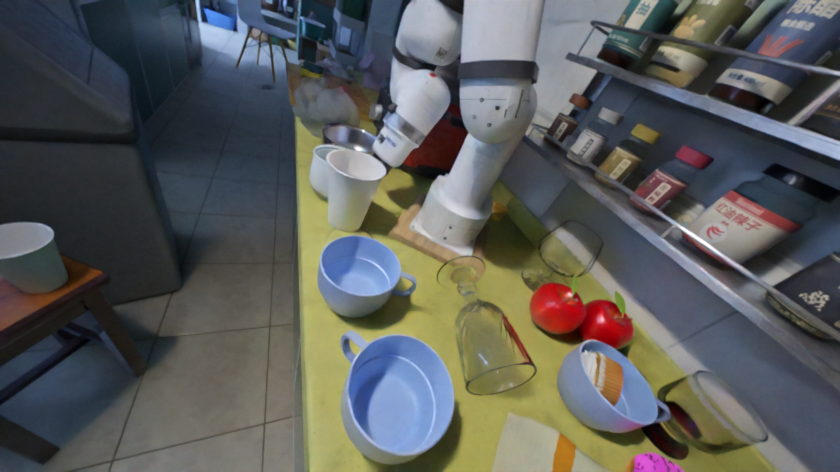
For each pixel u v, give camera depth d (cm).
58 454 65.3
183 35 208.2
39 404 70.1
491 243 59.5
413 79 43.2
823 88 31.6
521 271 55.4
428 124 45.5
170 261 92.3
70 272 55.5
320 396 27.1
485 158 41.8
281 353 98.4
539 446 29.0
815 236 31.8
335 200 42.0
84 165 63.9
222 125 198.2
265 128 216.3
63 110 56.5
